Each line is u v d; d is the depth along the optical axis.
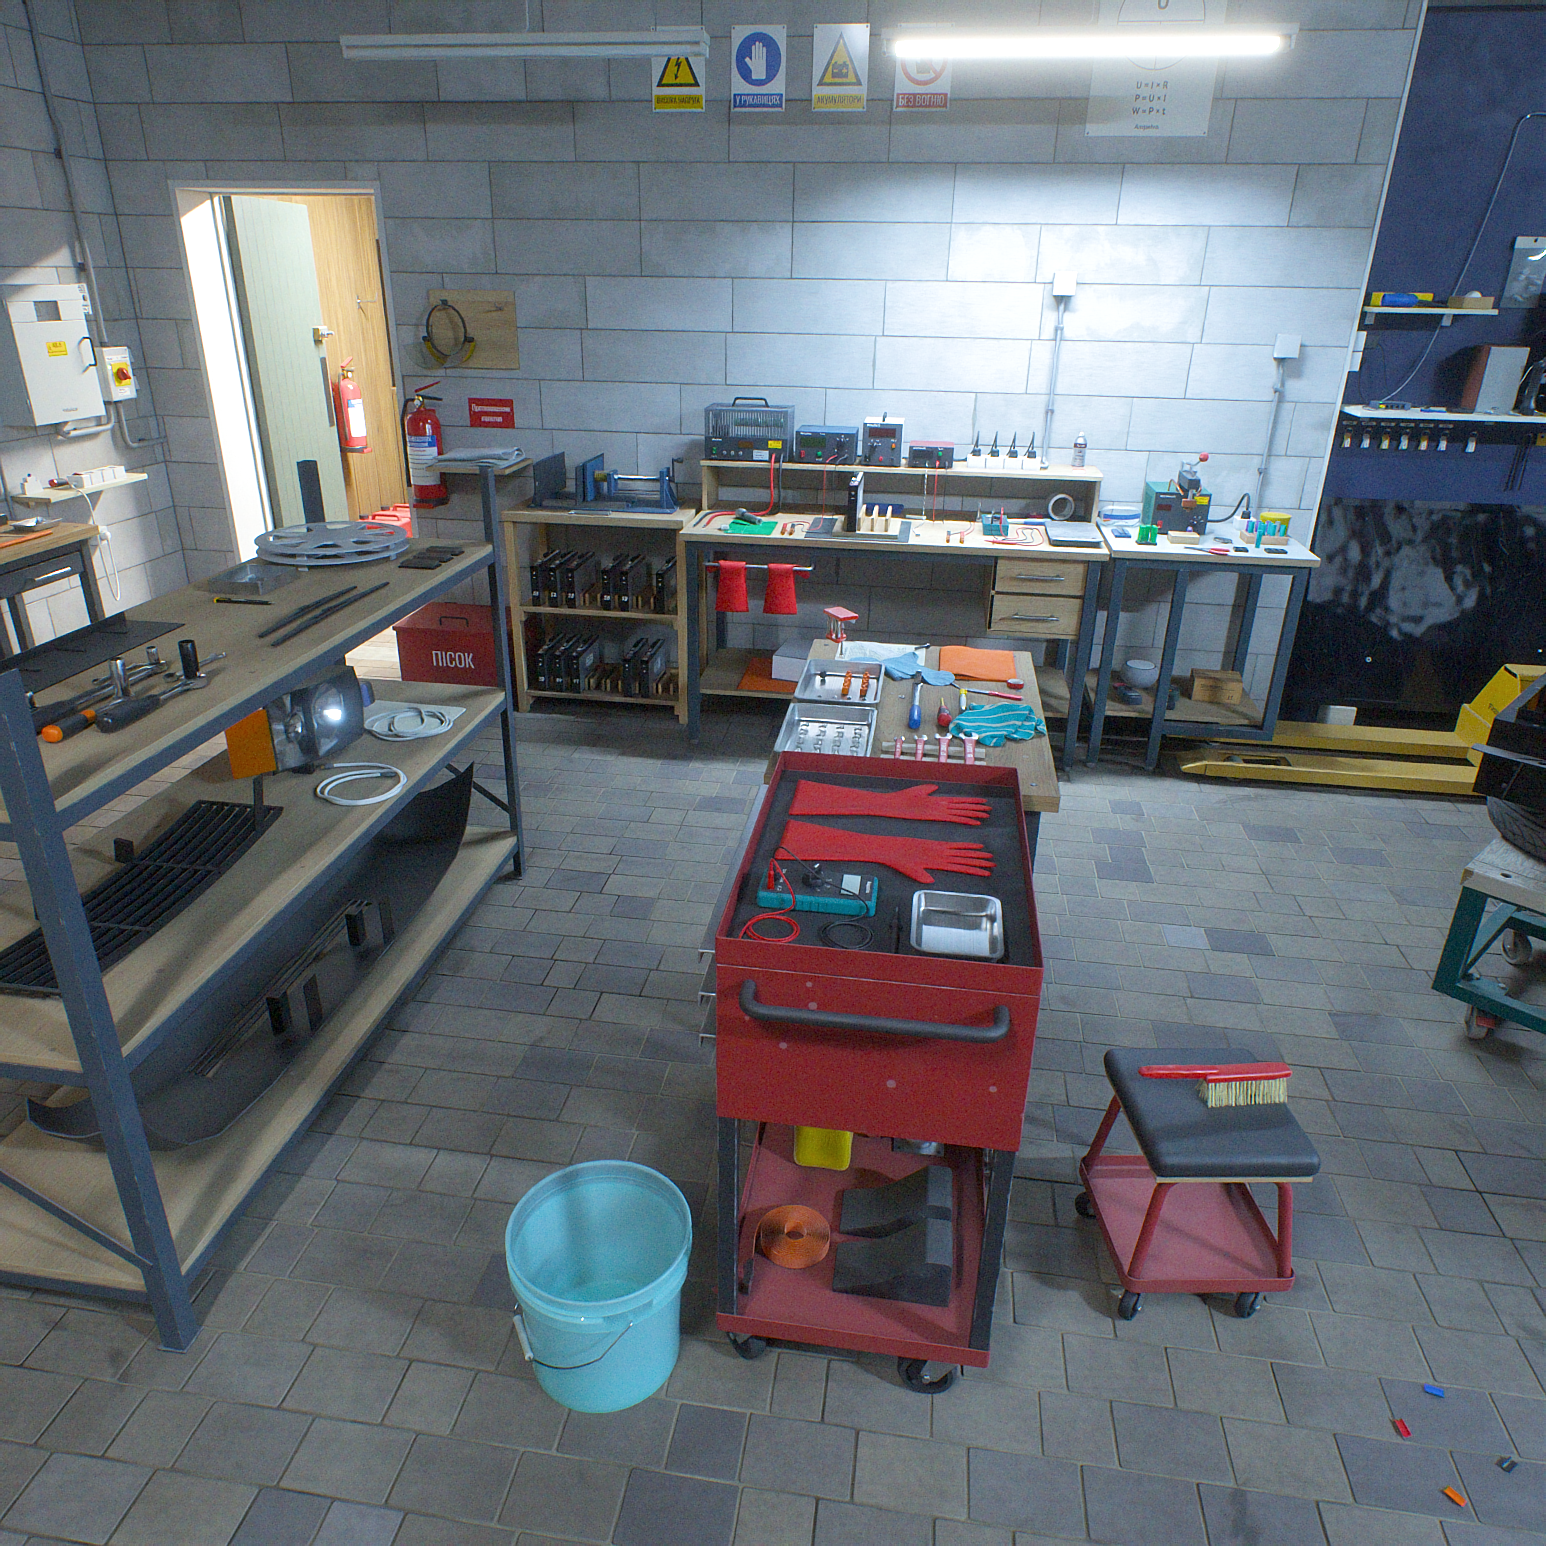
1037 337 4.314
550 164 4.331
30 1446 1.808
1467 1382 1.949
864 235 4.262
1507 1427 1.874
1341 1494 1.766
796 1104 1.654
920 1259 1.895
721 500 4.731
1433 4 3.777
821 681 2.830
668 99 4.175
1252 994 2.997
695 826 3.856
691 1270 2.143
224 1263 2.141
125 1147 1.775
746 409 4.331
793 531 4.147
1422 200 4.029
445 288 4.577
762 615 4.934
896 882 1.783
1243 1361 1.980
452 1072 2.659
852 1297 1.933
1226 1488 1.772
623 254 4.422
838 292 4.358
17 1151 2.195
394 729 2.958
